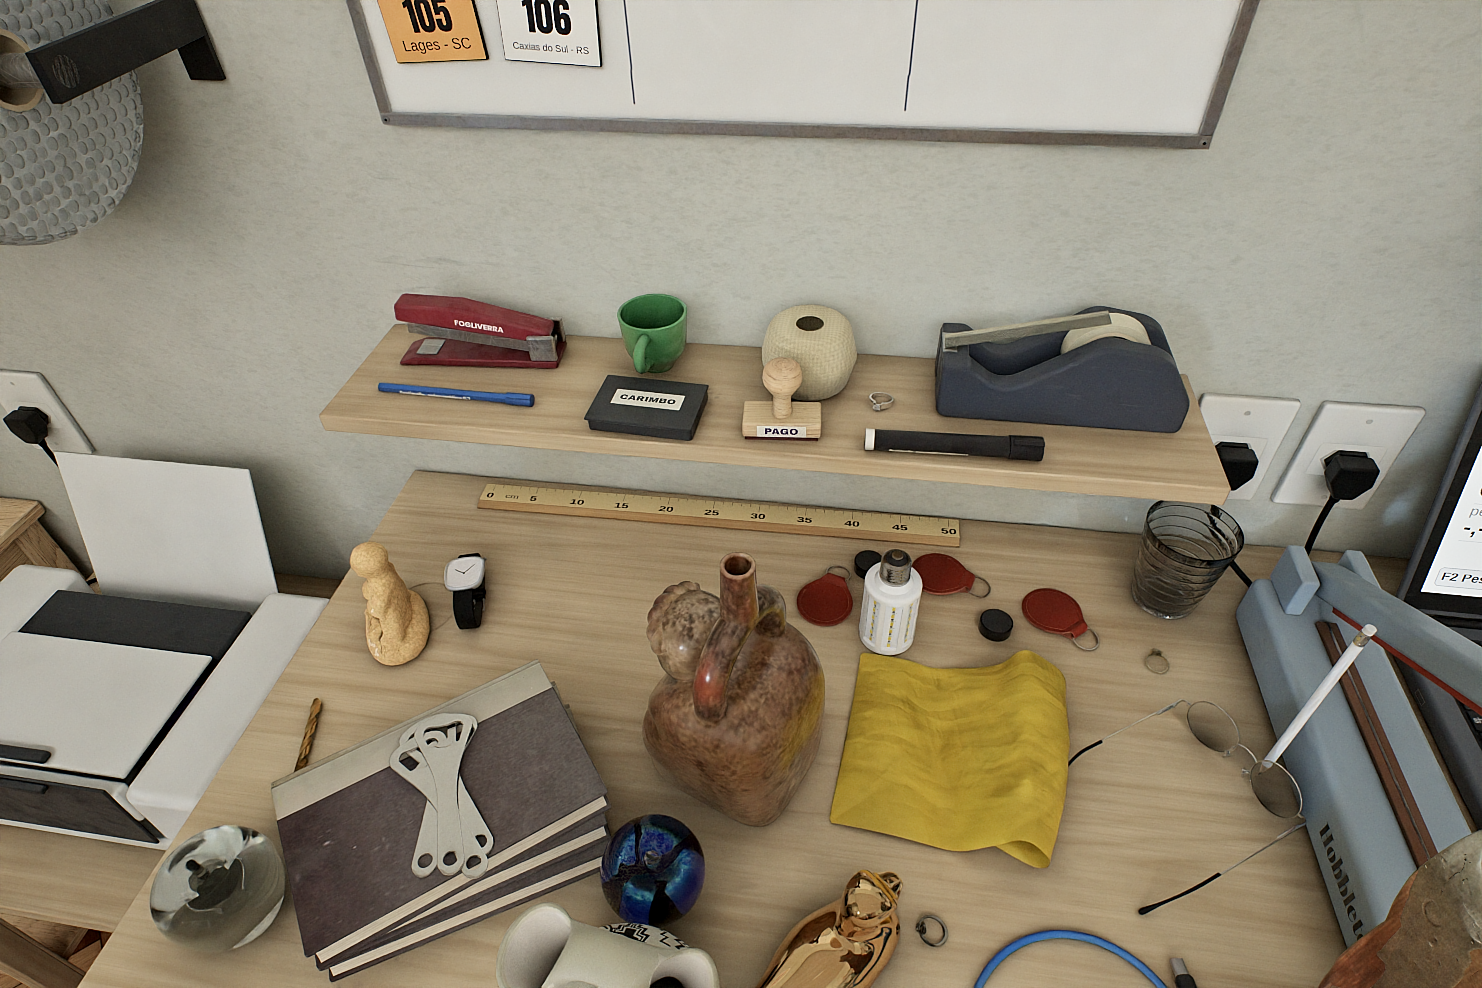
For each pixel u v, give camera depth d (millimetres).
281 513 1100
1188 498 656
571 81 659
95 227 841
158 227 829
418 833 596
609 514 926
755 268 756
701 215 730
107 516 1008
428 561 888
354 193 769
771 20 608
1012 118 626
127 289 888
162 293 884
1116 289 715
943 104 627
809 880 637
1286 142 619
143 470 971
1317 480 801
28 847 903
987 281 729
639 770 707
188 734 854
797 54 620
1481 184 617
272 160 760
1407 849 583
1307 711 622
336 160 750
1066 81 604
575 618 827
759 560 875
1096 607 817
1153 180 652
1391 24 562
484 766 632
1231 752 703
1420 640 578
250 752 731
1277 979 579
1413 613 613
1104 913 614
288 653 925
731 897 630
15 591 1003
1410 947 398
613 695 761
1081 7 572
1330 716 658
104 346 949
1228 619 802
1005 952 592
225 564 1009
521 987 460
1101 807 672
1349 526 842
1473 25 555
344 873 577
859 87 629
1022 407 697
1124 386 669
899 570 722
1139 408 680
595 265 780
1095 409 687
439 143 724
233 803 697
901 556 725
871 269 739
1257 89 599
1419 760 630
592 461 948
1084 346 668
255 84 715
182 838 676
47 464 1109
